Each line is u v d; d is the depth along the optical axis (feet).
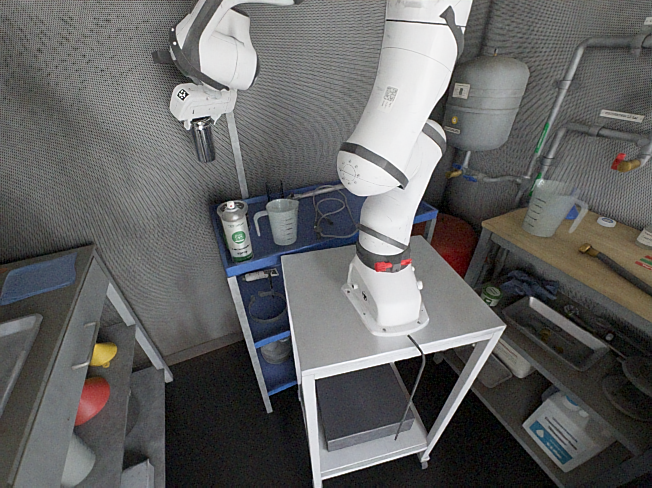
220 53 1.786
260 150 3.595
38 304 2.380
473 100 3.478
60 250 3.227
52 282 2.588
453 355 4.581
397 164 1.405
